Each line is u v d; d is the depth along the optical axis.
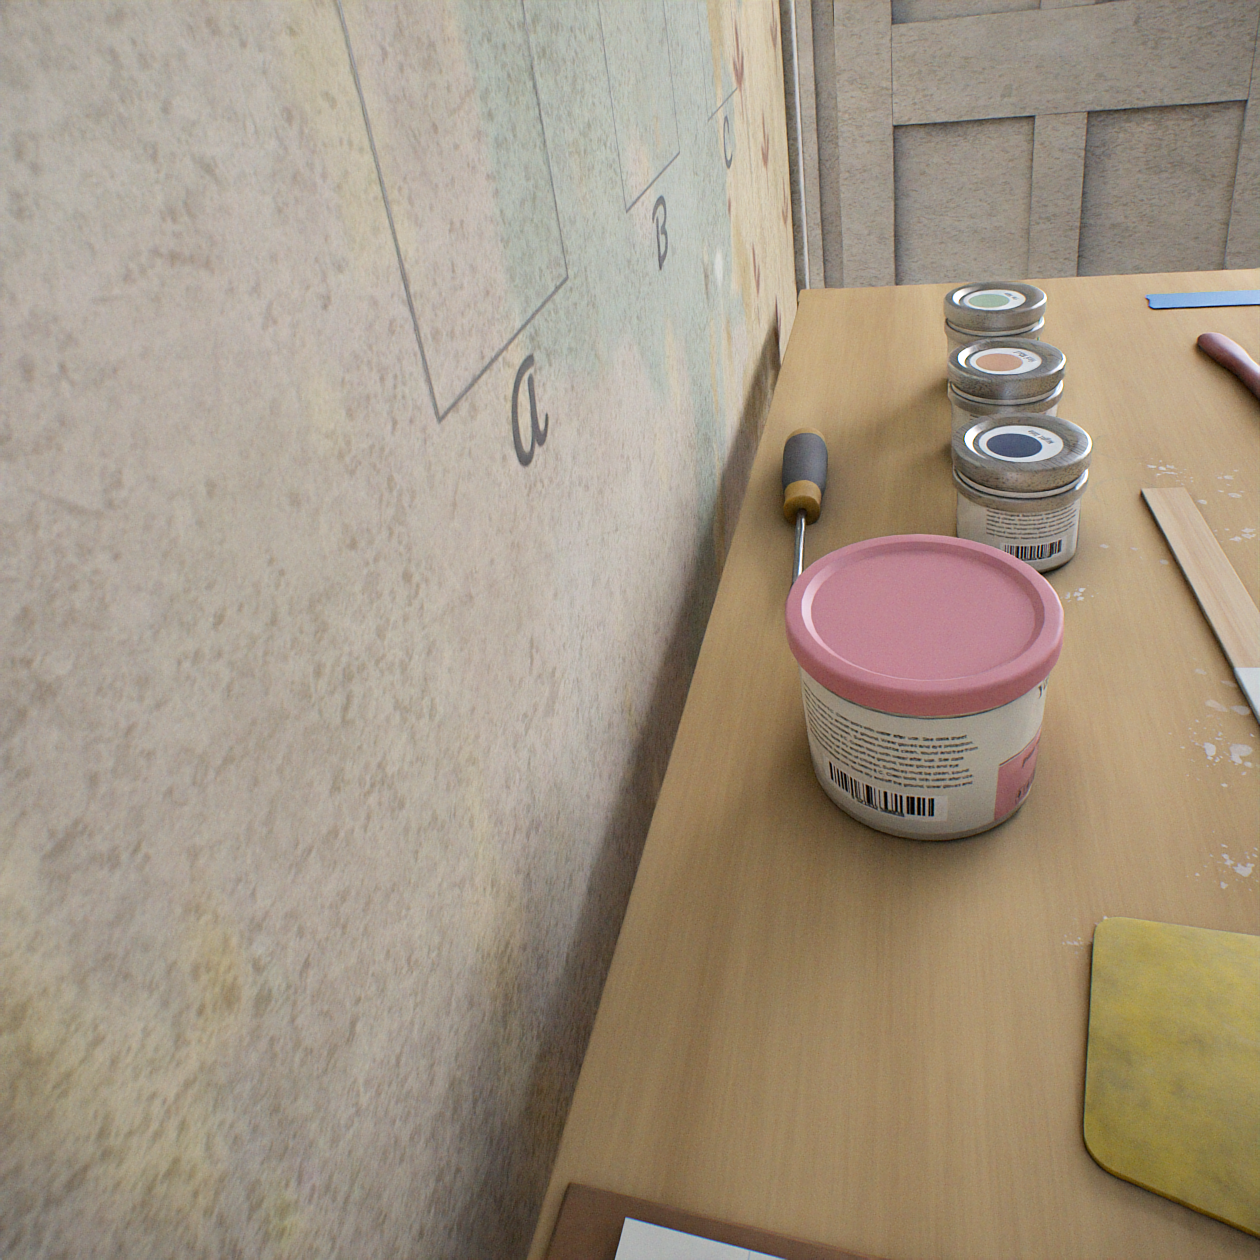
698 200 0.754
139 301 0.213
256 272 0.251
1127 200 1.968
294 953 0.266
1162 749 0.504
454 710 0.357
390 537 0.314
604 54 0.530
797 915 0.447
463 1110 0.363
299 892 0.268
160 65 0.220
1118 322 0.972
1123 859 0.451
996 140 1.985
